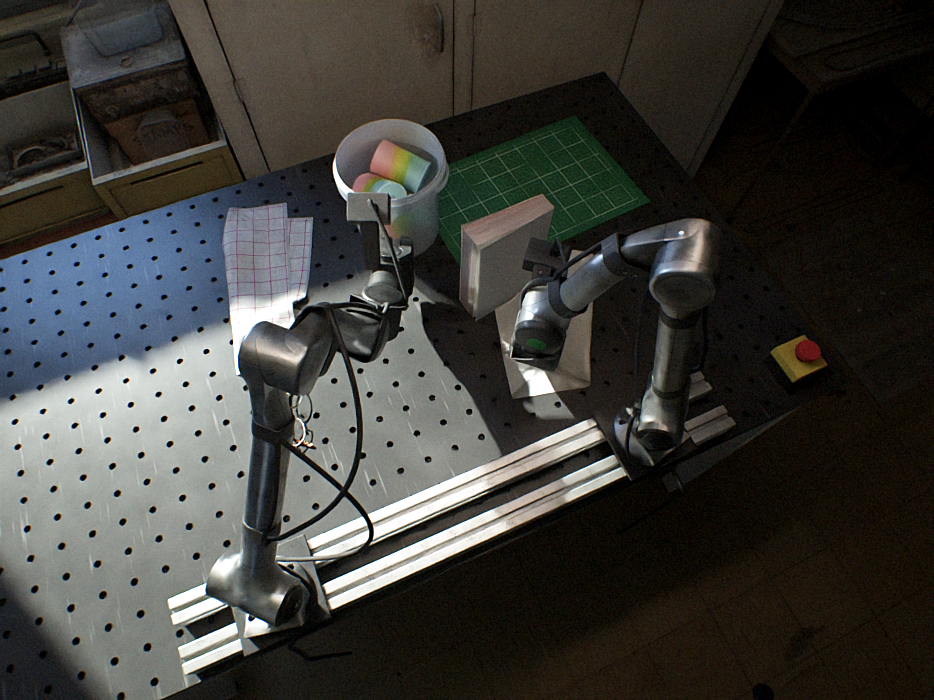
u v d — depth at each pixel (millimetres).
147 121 1416
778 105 2661
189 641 874
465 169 1292
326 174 1286
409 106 1461
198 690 1360
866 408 1998
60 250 1191
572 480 948
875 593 1731
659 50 1653
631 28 1540
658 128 1972
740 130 2584
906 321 2149
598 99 1400
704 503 1850
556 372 1077
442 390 1060
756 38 1779
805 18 1812
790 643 1670
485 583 1740
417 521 927
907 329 2134
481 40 1381
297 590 765
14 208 1312
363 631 1678
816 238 2315
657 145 1334
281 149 1411
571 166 1299
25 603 893
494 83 1511
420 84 1417
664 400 821
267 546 716
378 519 918
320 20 1178
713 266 562
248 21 1119
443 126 1354
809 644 1669
